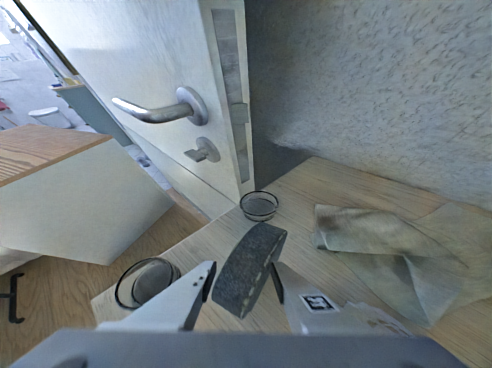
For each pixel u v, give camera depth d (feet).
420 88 0.615
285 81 0.936
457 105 0.584
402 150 0.789
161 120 0.585
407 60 0.590
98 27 0.778
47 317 2.674
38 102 8.600
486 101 0.539
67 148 2.270
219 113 0.560
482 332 0.422
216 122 0.613
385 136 0.796
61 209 2.292
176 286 0.272
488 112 0.551
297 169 1.001
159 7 0.424
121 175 2.892
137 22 0.534
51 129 2.943
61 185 2.208
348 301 0.486
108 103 2.307
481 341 0.410
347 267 0.562
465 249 0.531
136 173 3.138
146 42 0.577
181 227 3.840
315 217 0.722
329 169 0.979
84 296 2.872
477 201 0.733
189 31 0.408
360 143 0.896
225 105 0.538
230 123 0.600
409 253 0.548
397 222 0.591
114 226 3.086
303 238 0.654
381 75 0.660
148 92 0.900
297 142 1.184
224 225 0.727
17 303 2.861
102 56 1.039
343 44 0.672
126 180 3.004
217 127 0.633
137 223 3.541
